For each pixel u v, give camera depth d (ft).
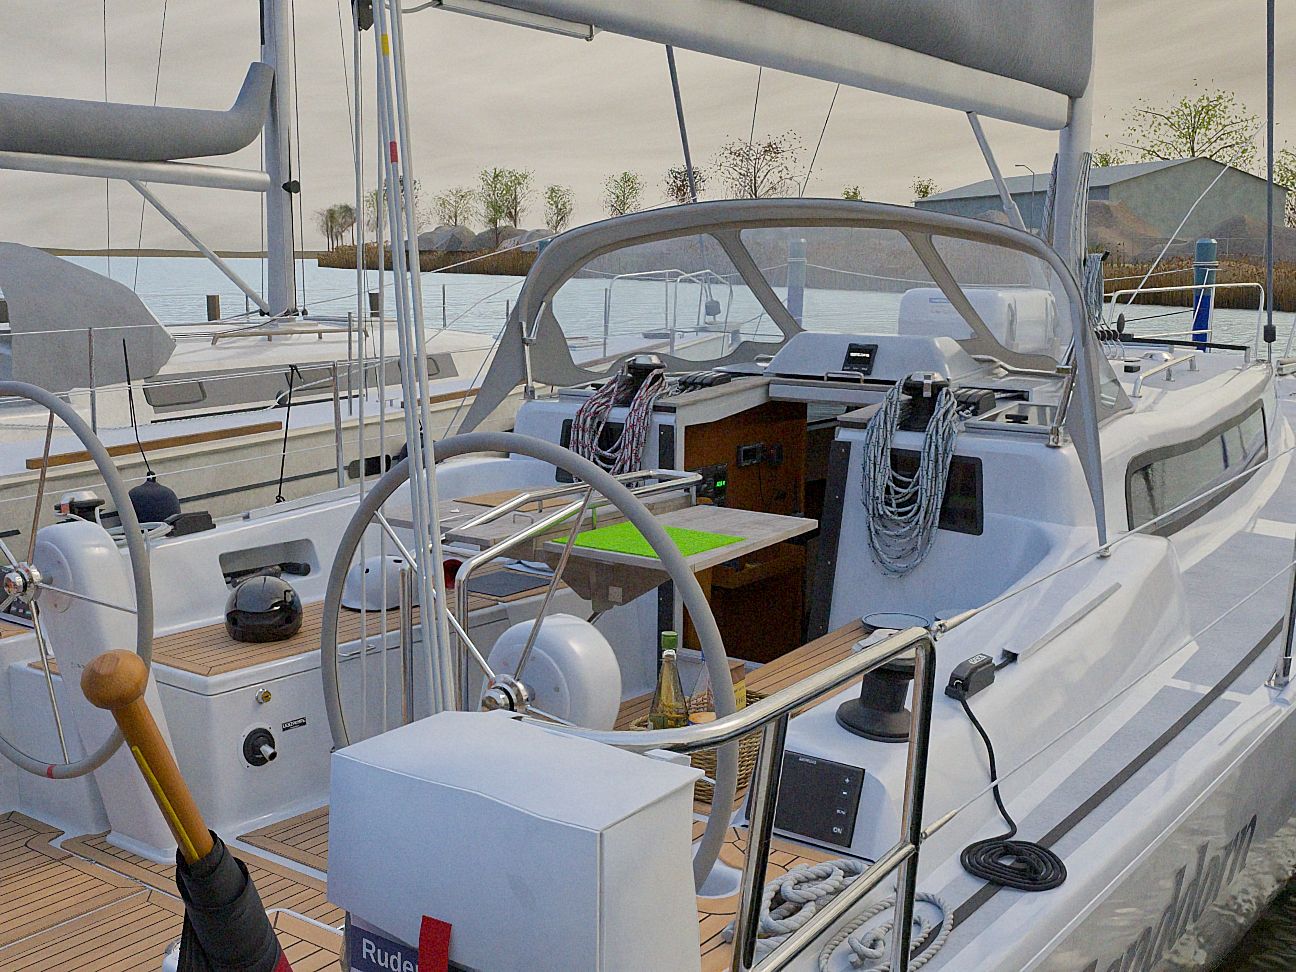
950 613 13.033
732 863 7.605
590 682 8.109
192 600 13.261
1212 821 9.310
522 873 3.715
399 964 4.053
